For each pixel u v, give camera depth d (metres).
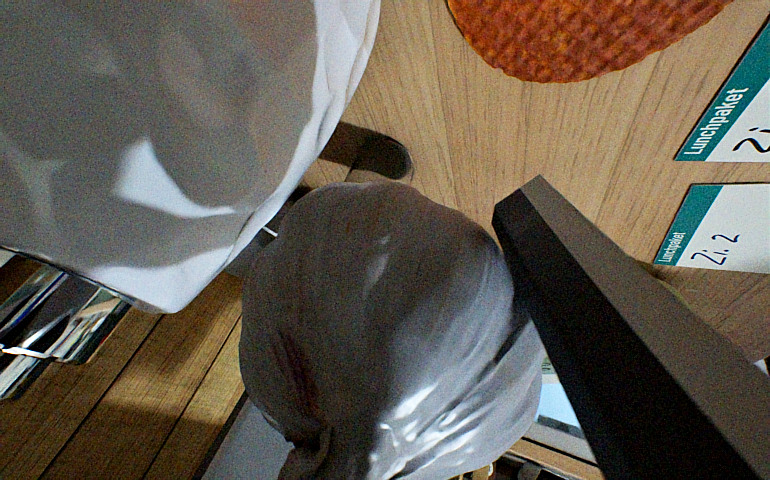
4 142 0.062
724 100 0.150
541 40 0.143
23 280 0.071
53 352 0.074
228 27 0.079
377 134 0.218
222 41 0.079
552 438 1.119
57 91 0.064
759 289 0.236
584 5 0.131
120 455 0.368
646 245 0.230
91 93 0.066
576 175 0.199
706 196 0.188
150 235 0.075
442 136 0.204
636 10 0.129
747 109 0.150
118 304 0.083
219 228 0.089
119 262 0.073
